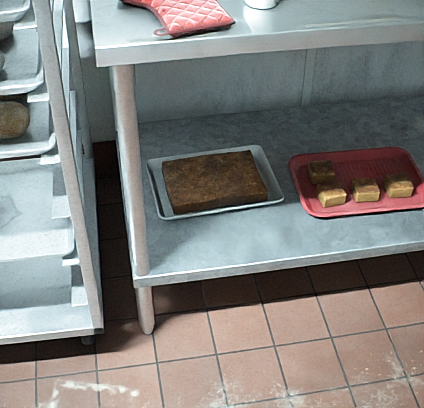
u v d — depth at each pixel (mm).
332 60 2086
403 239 1722
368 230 1745
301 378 1703
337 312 1854
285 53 2041
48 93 1166
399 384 1687
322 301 1882
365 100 2215
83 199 1815
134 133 1345
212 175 1841
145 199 1829
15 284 1719
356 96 2197
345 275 1950
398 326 1818
